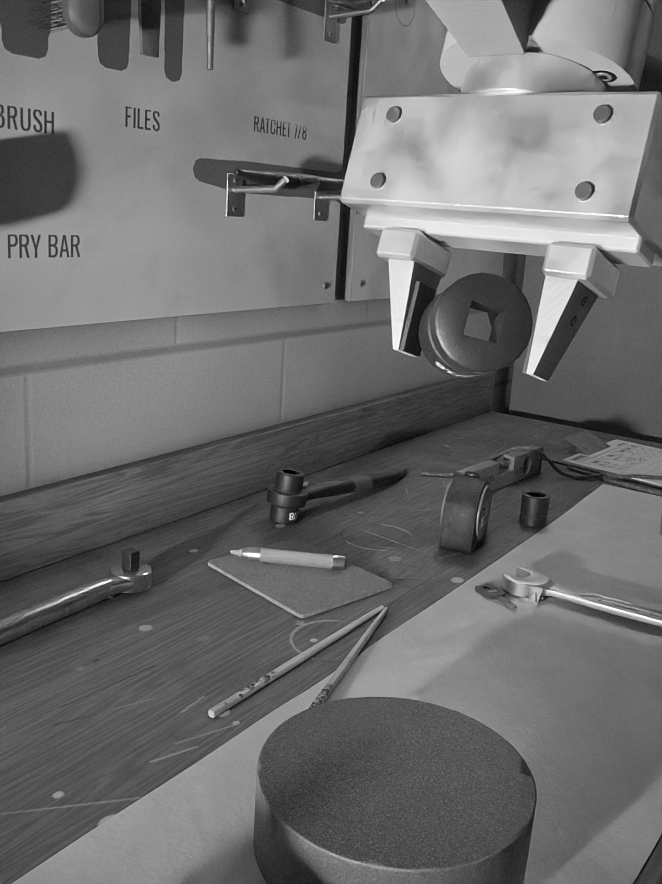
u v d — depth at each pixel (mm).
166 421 1003
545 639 781
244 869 485
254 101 989
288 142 1053
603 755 611
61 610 748
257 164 1015
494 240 323
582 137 286
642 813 551
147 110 864
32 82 751
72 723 613
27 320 797
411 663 726
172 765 574
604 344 1655
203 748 595
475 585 890
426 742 526
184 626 768
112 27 808
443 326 309
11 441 832
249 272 1041
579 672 726
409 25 1221
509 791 483
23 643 719
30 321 800
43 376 848
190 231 947
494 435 1529
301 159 1080
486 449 1431
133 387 950
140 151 867
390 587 871
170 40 870
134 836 505
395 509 1110
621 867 502
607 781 582
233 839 508
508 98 304
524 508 1075
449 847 437
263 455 1135
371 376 1360
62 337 858
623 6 295
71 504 883
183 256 946
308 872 439
